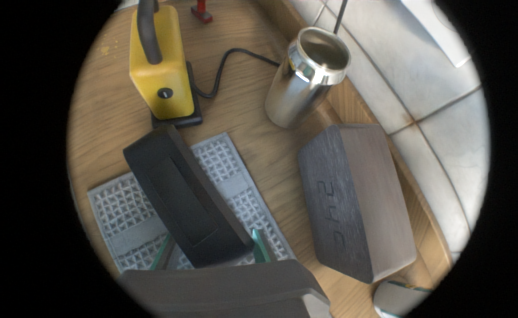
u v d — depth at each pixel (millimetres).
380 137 180
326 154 189
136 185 186
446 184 211
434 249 237
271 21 339
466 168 183
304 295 81
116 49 231
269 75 292
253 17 329
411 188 240
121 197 177
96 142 188
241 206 212
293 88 185
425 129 212
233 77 271
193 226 127
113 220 168
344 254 166
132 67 126
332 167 181
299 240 221
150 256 168
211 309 68
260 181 231
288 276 90
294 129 272
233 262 131
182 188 132
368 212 148
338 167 172
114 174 185
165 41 140
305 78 168
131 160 130
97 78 210
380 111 256
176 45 143
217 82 254
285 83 189
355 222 152
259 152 244
